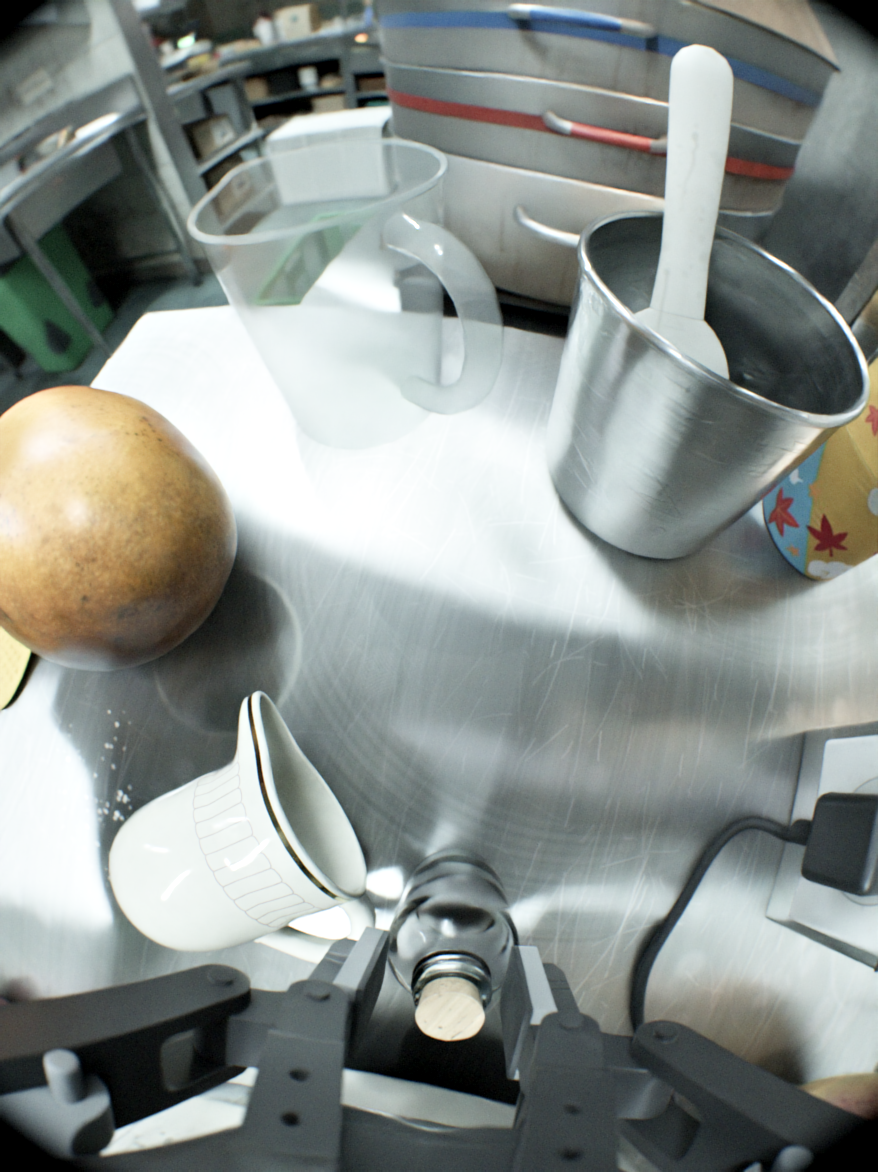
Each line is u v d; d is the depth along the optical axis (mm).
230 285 1545
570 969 145
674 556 200
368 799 178
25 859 160
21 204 656
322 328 273
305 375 258
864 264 113
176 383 267
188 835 116
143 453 138
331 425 243
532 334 262
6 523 106
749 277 142
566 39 149
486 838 170
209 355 274
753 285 143
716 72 73
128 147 871
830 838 101
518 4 132
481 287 440
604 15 111
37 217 735
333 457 235
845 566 174
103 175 867
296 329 275
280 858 113
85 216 1232
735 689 184
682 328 158
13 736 186
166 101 816
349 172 1638
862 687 177
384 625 203
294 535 220
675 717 182
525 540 213
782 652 188
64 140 630
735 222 268
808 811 147
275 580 213
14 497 107
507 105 216
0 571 108
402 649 199
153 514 137
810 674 183
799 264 435
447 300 512
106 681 198
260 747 138
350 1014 62
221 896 108
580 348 142
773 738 174
